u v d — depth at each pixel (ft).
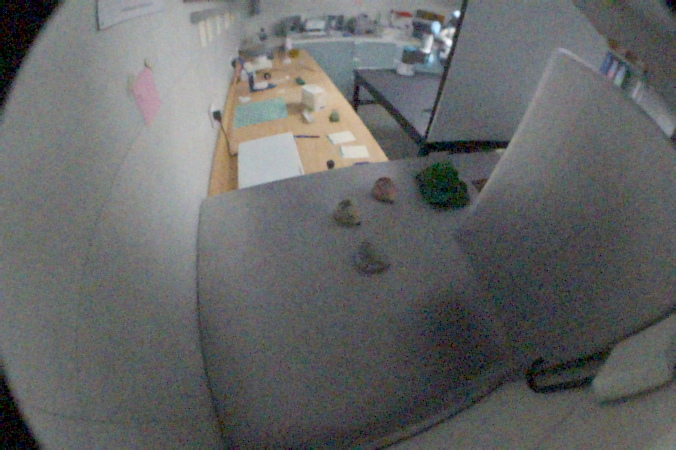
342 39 6.208
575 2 2.852
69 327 0.274
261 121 3.180
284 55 5.545
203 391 0.995
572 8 1.207
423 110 3.504
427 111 3.503
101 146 0.523
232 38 3.751
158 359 0.725
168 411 0.614
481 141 3.262
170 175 1.262
